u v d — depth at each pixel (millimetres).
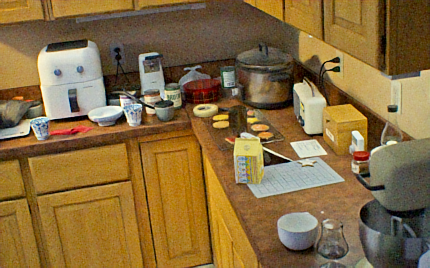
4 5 2642
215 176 2274
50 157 2599
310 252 1578
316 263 1528
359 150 2052
